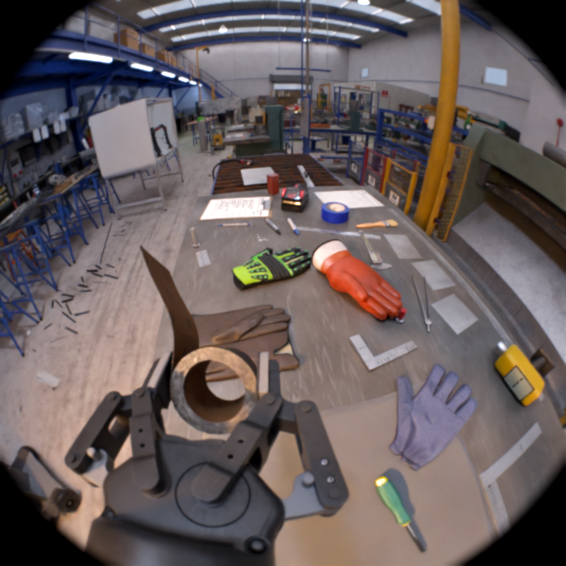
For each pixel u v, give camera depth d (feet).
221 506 0.214
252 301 2.136
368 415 1.344
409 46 25.393
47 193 6.531
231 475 0.241
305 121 7.620
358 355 1.691
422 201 7.561
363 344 1.731
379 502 0.907
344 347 1.764
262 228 3.090
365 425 1.295
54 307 5.831
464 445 1.062
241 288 2.221
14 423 2.682
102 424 0.298
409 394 1.379
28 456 2.047
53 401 3.557
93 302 6.079
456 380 1.404
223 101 33.380
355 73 46.016
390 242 2.840
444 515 0.734
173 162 18.501
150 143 8.340
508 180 5.605
